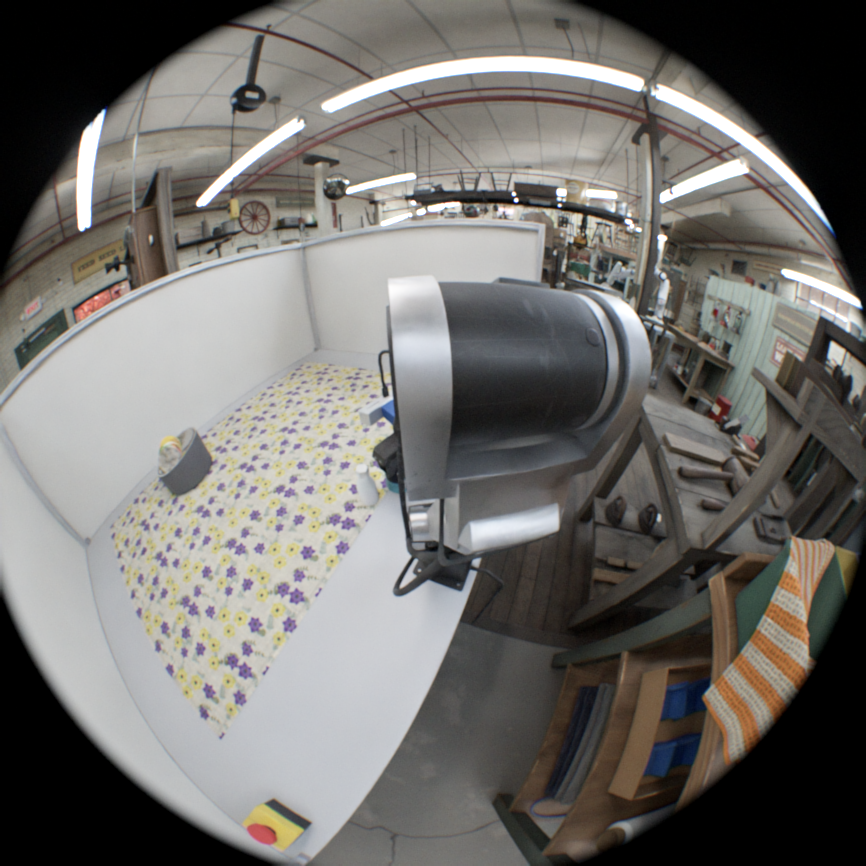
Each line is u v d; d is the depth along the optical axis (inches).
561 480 3.91
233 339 31.00
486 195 94.95
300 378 38.66
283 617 12.30
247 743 4.67
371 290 37.55
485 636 32.60
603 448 3.66
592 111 32.65
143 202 11.96
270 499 19.94
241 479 21.62
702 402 75.89
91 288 38.68
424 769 14.74
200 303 23.73
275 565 15.20
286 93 27.24
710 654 8.50
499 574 41.31
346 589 14.41
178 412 25.05
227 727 5.04
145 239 14.59
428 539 11.48
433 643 11.77
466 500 3.77
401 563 16.03
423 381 2.38
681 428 24.38
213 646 9.34
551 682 24.50
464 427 2.87
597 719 12.03
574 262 92.12
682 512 14.99
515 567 42.09
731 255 75.46
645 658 12.41
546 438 4.11
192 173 52.07
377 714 8.18
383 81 23.91
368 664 10.63
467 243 27.99
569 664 22.20
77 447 10.31
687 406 86.45
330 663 10.43
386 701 8.87
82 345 9.12
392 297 2.36
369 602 13.80
